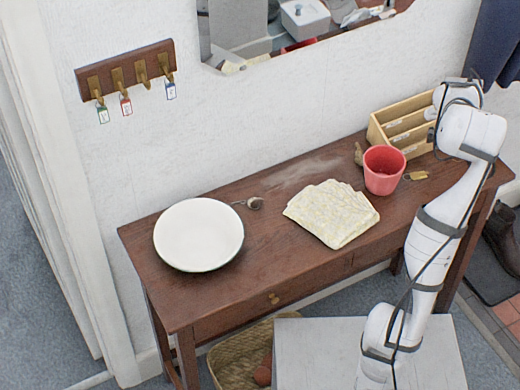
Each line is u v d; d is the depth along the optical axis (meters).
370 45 1.809
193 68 1.583
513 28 1.821
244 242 1.797
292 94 1.800
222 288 1.714
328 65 1.787
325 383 1.680
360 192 1.874
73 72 1.439
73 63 1.424
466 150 1.263
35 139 1.531
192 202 1.827
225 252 1.767
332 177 1.928
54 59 1.396
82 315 2.261
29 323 2.586
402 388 1.670
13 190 2.981
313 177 1.929
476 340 2.522
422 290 1.357
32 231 2.846
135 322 2.192
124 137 1.630
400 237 1.904
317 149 1.993
